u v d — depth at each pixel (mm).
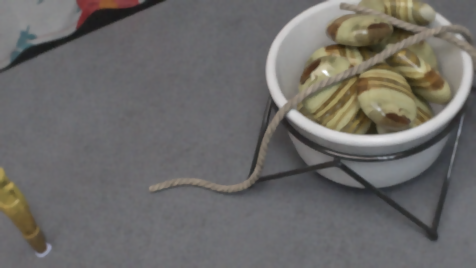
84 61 743
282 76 579
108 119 683
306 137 540
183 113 674
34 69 746
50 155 663
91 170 645
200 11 768
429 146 517
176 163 636
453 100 514
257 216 588
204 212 598
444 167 593
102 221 606
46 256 590
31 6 735
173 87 699
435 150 548
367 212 575
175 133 660
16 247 599
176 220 597
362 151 516
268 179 585
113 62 735
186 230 589
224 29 744
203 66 712
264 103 669
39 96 718
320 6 601
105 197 622
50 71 740
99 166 646
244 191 607
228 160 631
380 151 514
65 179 642
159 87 701
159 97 693
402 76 531
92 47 755
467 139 608
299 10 748
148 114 680
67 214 616
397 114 496
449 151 603
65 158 658
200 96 686
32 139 680
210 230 586
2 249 600
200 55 723
